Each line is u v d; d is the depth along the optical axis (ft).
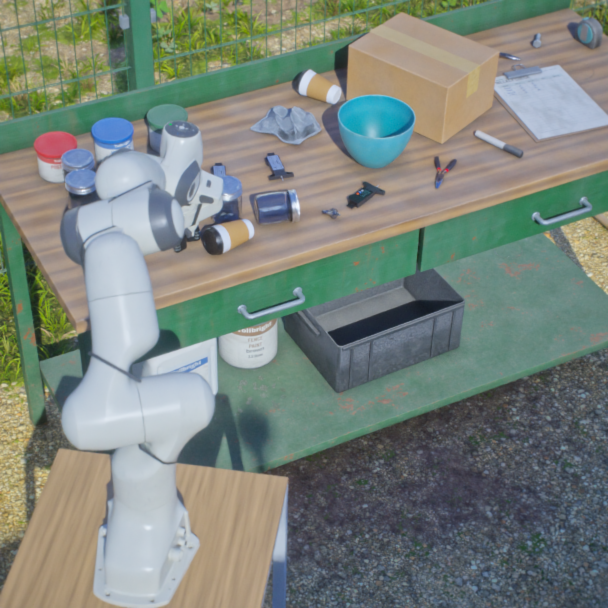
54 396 12.033
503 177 10.743
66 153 10.363
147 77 13.249
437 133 11.043
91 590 8.067
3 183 10.582
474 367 12.371
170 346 10.016
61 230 7.857
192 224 9.813
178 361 11.473
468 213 10.643
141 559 7.931
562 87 11.709
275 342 12.331
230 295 9.985
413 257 10.656
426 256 10.719
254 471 11.449
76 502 8.570
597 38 12.146
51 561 8.224
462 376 12.280
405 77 10.965
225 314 10.079
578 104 11.512
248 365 12.276
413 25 11.445
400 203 10.470
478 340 12.644
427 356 12.396
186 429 7.588
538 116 11.371
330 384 12.128
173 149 9.065
